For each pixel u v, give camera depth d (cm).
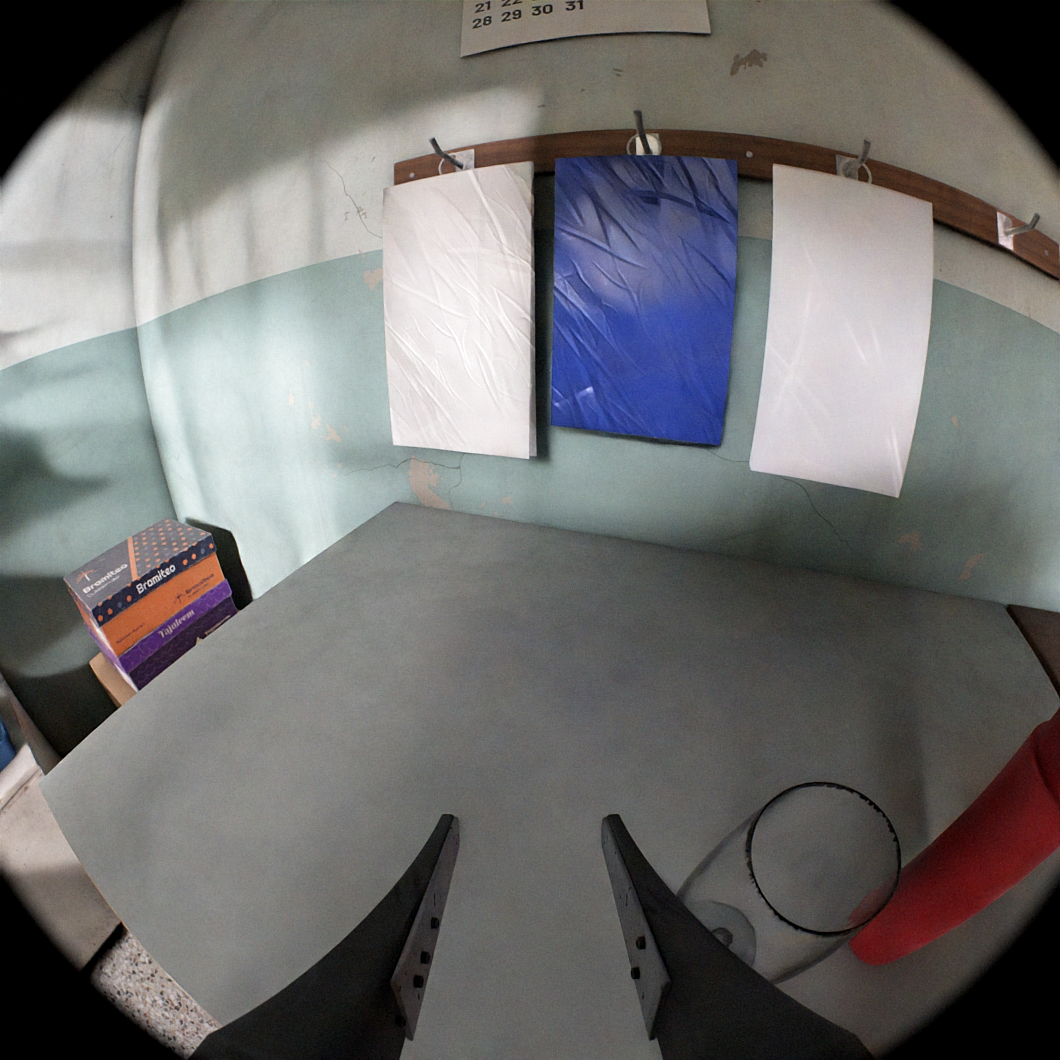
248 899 16.7
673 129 32.9
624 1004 13.4
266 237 55.1
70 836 14.8
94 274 59.8
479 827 23.6
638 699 33.1
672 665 36.4
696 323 38.8
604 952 16.3
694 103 31.5
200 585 81.7
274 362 65.1
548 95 35.6
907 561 44.1
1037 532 34.1
